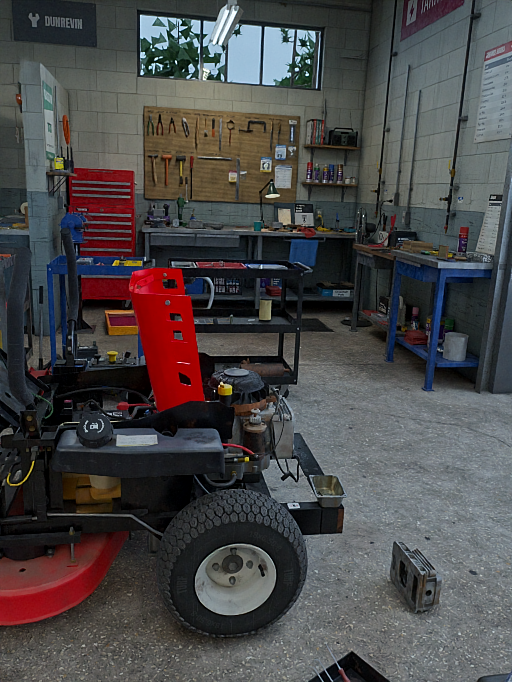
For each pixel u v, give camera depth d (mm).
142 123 6186
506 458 3040
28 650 1661
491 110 4055
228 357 4063
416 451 3077
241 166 6456
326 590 1967
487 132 4105
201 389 1712
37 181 4729
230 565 1725
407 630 1802
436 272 4096
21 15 5740
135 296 1648
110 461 1542
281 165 6527
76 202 5838
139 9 5951
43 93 4628
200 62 6200
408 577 1911
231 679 1593
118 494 1758
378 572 2073
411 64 5325
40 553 1752
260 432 1917
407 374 4410
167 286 4027
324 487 1972
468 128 4363
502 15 3934
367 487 2674
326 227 6814
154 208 6311
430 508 2517
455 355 4089
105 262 3718
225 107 6287
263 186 6552
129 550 2137
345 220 6832
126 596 1897
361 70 6431
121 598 1887
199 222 5951
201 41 6149
